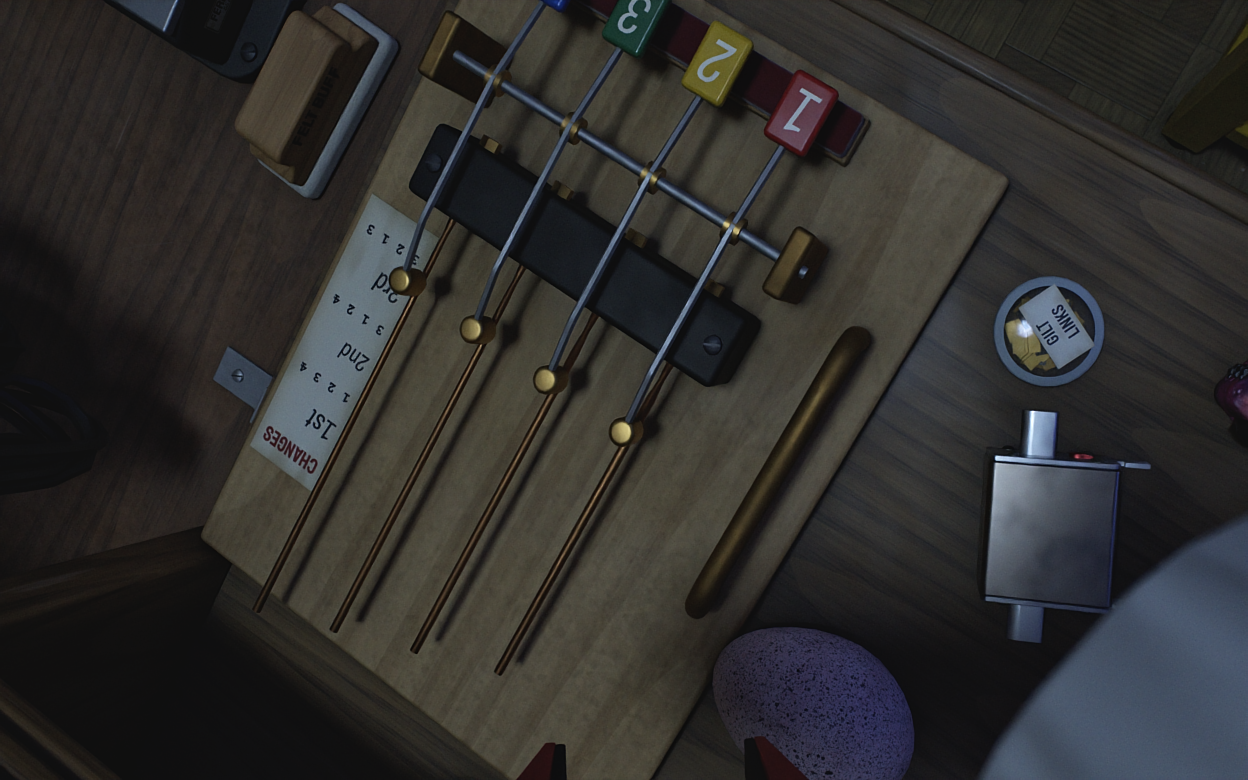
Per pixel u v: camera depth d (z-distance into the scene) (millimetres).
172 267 540
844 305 415
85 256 554
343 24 481
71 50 550
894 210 409
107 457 557
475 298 455
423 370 464
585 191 440
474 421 459
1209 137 926
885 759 390
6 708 348
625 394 440
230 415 536
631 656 446
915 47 423
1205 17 1000
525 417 452
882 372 413
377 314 468
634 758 448
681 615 439
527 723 459
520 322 451
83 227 553
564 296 445
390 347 437
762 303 424
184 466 545
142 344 548
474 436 459
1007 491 393
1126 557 412
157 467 549
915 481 431
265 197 525
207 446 541
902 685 437
